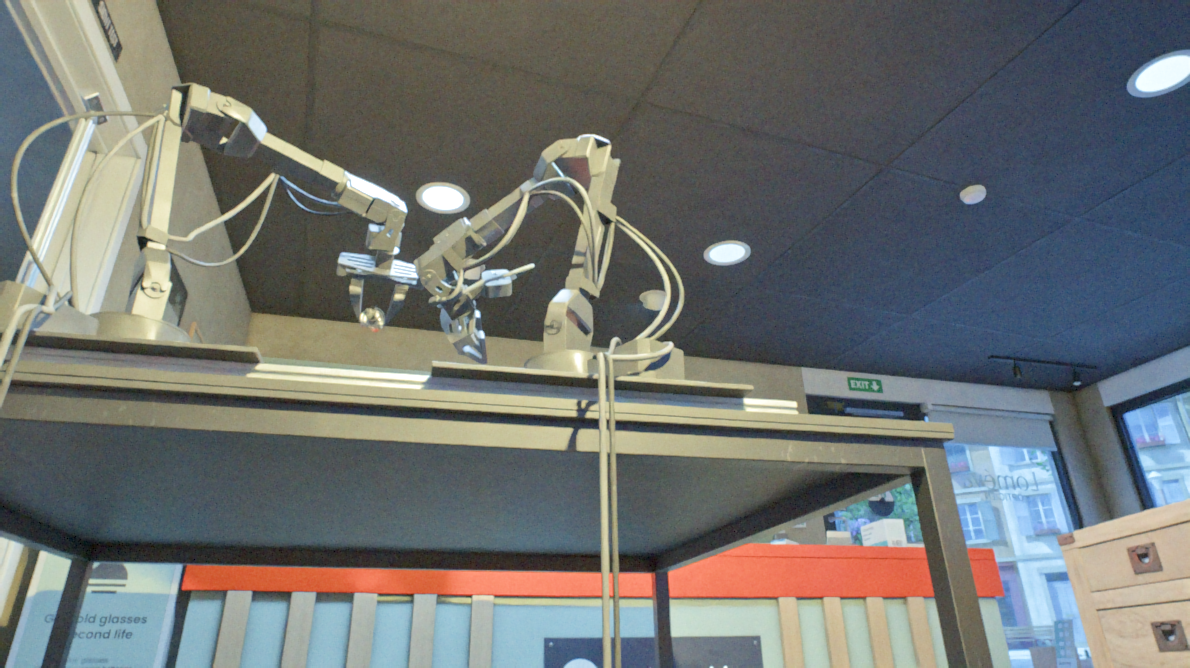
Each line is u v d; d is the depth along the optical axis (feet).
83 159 7.521
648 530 4.996
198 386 2.431
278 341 14.370
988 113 9.588
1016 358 17.422
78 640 5.759
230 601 6.128
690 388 2.858
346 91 9.016
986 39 8.435
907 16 8.119
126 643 5.841
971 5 7.990
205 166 10.219
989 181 10.959
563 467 3.387
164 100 8.322
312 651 6.194
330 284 13.504
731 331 15.716
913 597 7.933
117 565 6.056
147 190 3.129
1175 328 16.038
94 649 5.764
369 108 9.300
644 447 2.767
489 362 15.443
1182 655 3.709
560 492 3.867
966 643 2.733
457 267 3.930
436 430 2.600
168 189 3.227
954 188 11.109
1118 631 4.168
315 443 2.552
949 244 12.605
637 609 7.122
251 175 10.495
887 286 13.975
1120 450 18.288
